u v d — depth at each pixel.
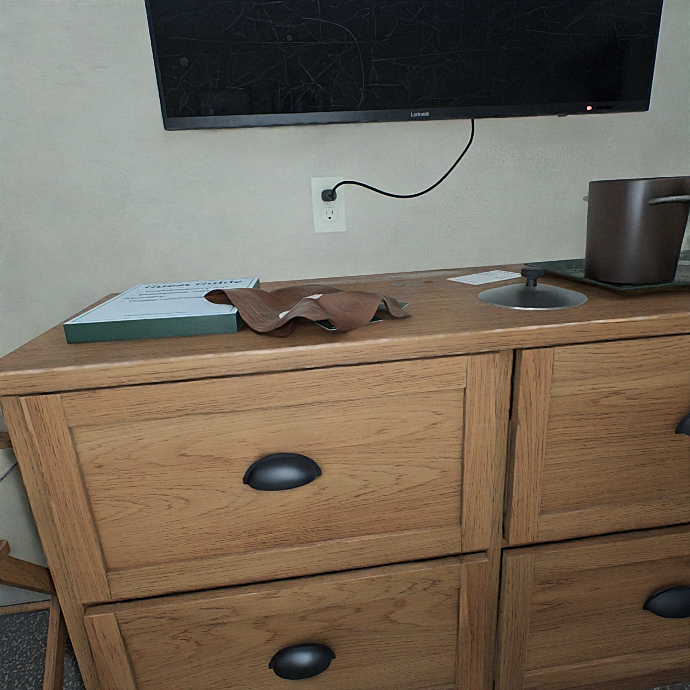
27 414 0.571
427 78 0.908
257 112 0.889
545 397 0.655
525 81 0.932
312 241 1.048
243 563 0.675
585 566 0.758
